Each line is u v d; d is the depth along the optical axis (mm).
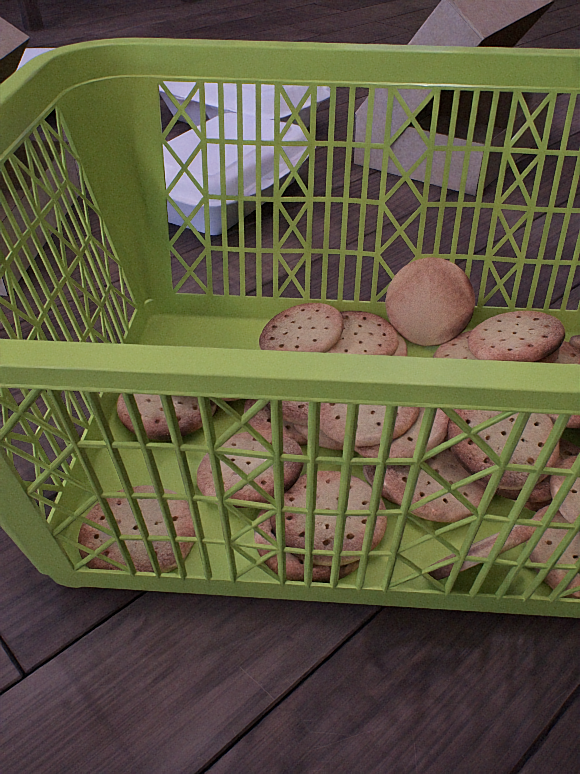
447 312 546
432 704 347
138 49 488
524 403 211
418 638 374
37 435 392
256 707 346
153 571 389
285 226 734
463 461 420
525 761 333
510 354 496
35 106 430
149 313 583
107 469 456
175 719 341
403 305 551
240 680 356
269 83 492
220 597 393
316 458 269
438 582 358
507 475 415
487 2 726
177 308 585
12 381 218
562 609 370
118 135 512
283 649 369
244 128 774
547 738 334
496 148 505
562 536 404
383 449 261
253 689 353
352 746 331
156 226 550
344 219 539
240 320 585
